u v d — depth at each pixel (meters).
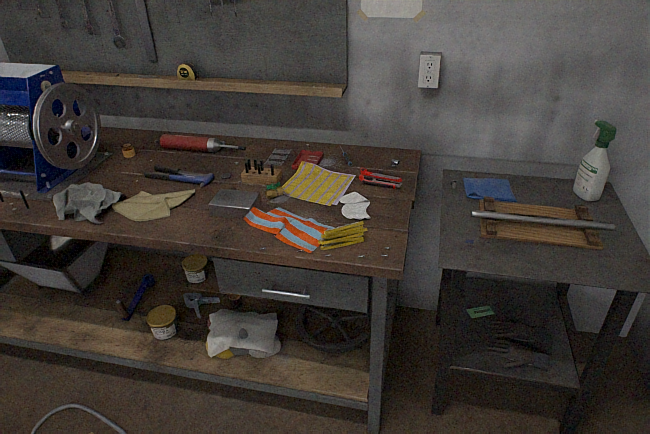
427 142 1.873
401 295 2.346
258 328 1.908
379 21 1.664
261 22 1.728
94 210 1.495
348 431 1.832
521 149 1.804
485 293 2.017
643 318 2.032
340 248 1.366
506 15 1.566
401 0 1.611
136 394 1.995
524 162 1.829
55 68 1.682
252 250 1.369
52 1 1.866
